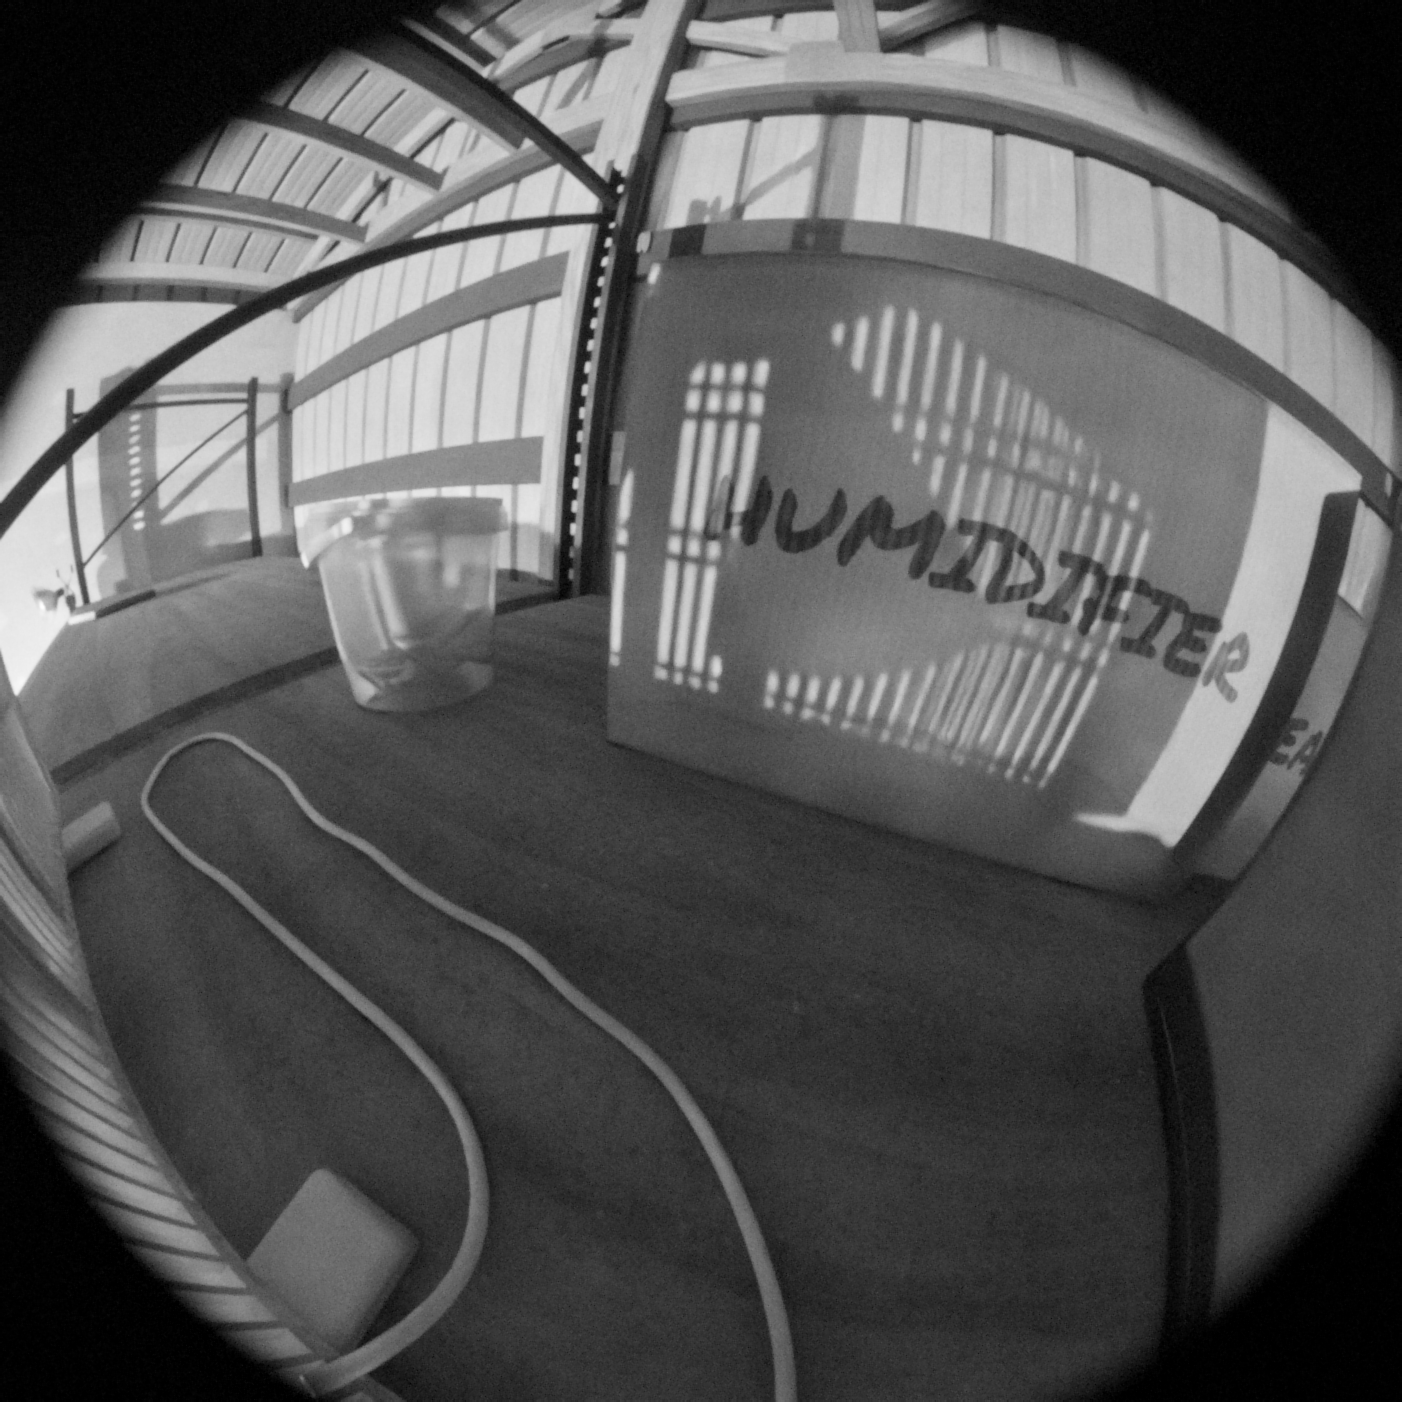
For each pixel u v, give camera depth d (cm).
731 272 16.5
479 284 78.7
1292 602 11.2
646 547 25.8
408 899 17.4
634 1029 14.4
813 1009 16.1
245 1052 8.1
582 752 32.0
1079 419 14.0
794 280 15.8
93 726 17.9
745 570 24.3
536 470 100.6
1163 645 16.5
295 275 86.2
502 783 27.0
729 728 29.1
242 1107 6.3
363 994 12.5
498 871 20.4
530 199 64.1
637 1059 13.3
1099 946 18.9
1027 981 17.2
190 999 8.3
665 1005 15.6
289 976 11.7
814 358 17.7
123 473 62.5
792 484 21.3
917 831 27.1
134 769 16.8
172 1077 5.3
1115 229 29.4
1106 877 22.8
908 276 13.8
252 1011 9.6
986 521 18.4
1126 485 14.3
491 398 98.7
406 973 14.1
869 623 23.0
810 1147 10.8
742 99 35.7
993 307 13.0
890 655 23.3
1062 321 11.9
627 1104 11.7
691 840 25.1
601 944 17.8
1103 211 27.9
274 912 13.9
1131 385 11.8
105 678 25.5
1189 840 19.2
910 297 14.4
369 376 108.3
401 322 90.7
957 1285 5.5
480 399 101.4
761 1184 9.5
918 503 19.3
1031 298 12.0
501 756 29.7
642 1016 15.0
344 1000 12.0
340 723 29.6
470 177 56.8
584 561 82.0
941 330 14.7
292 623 52.0
